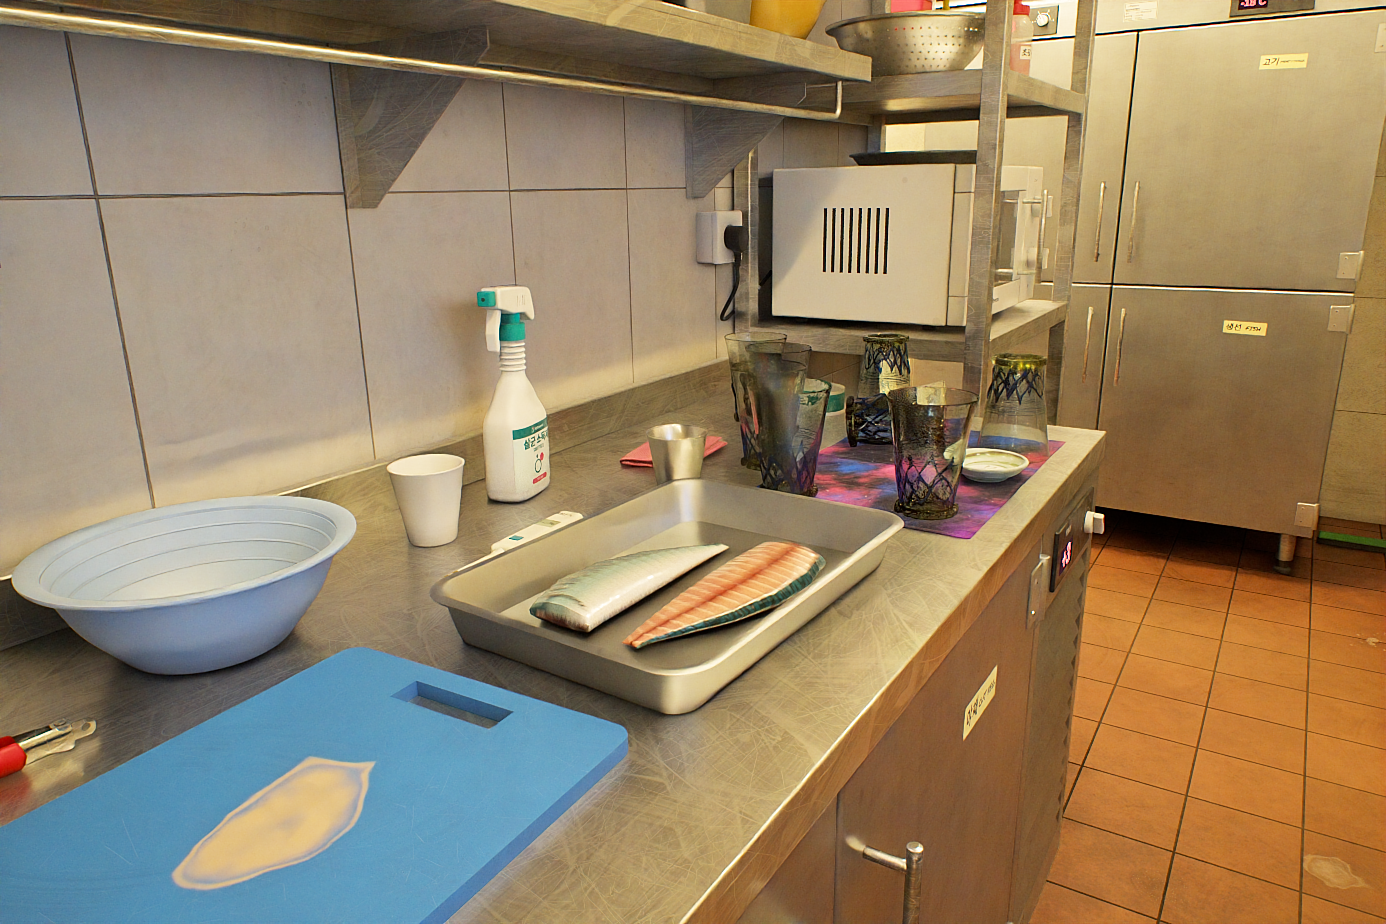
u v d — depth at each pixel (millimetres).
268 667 730
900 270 1587
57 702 684
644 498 980
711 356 1669
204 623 673
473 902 484
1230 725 2167
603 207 1361
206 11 839
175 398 876
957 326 1655
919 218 1549
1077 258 3001
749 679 699
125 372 835
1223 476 2928
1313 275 2679
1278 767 2009
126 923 458
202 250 879
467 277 1160
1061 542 1185
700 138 1515
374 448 1076
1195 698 2282
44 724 656
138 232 829
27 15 520
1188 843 1783
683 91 1489
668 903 481
